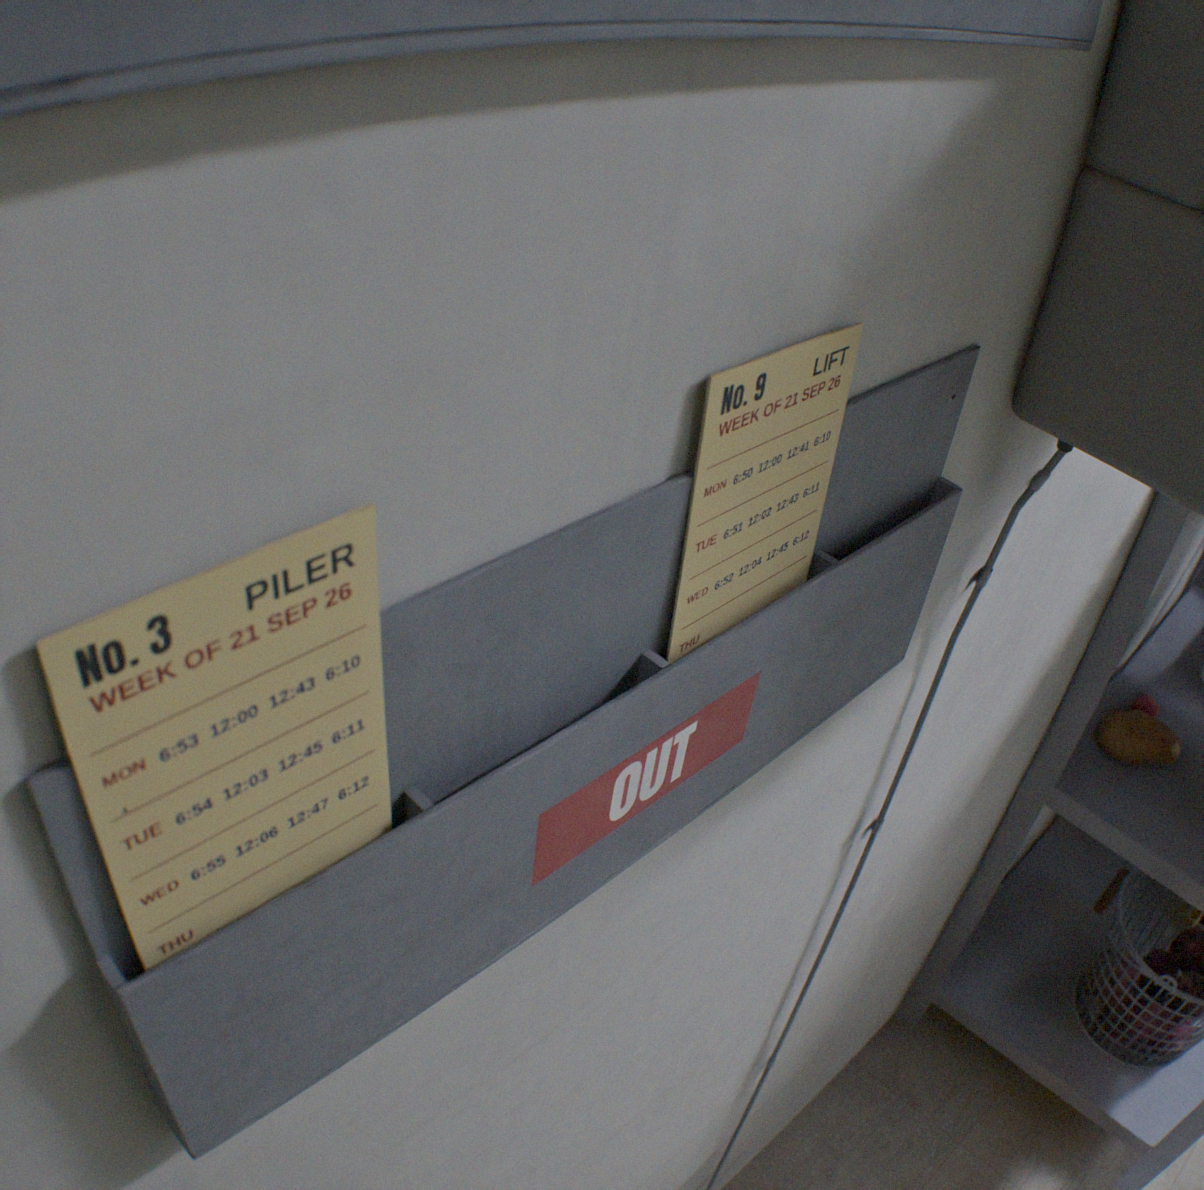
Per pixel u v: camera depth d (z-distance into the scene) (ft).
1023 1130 4.583
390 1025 1.205
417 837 1.042
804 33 0.839
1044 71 1.295
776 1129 4.414
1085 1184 4.348
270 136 0.623
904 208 1.211
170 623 0.744
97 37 0.462
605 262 0.902
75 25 0.451
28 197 0.531
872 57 1.015
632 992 1.936
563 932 1.561
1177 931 5.124
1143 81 1.374
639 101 0.829
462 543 0.958
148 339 0.636
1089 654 3.607
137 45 0.480
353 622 0.881
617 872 1.440
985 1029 4.640
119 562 0.704
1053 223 1.559
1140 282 1.508
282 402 0.739
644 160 0.870
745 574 1.332
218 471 0.729
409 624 0.941
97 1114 0.977
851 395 1.349
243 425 0.725
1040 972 4.885
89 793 0.757
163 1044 0.910
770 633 1.396
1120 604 3.450
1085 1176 4.382
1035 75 1.283
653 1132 2.718
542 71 0.745
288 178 0.648
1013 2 1.047
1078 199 1.531
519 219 0.808
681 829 1.679
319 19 0.545
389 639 0.932
